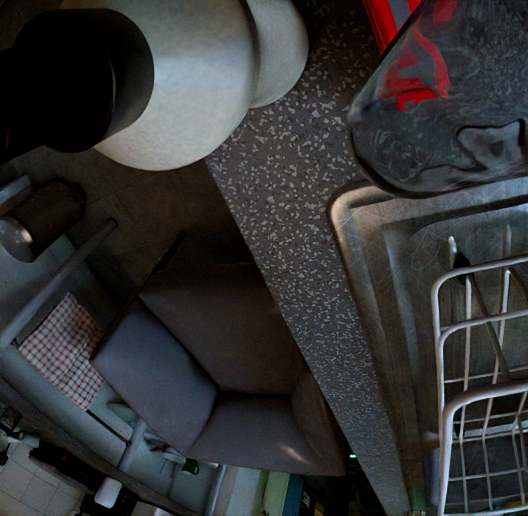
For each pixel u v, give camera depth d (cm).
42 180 144.1
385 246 23.6
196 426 116.1
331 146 20.4
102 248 162.9
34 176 143.6
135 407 101.3
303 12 15.8
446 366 31.1
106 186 138.5
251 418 115.3
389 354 30.6
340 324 29.7
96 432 152.8
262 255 26.8
